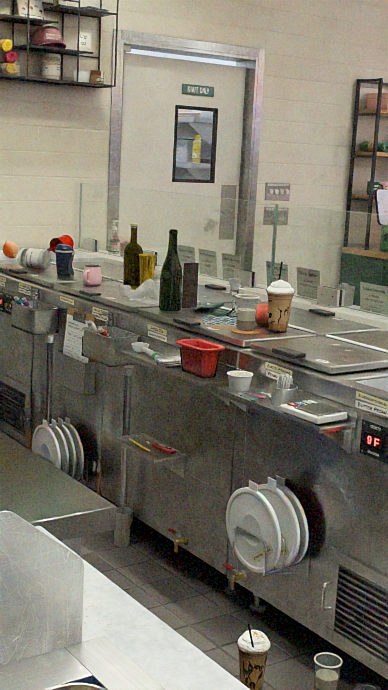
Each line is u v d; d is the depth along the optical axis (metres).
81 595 1.053
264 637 2.613
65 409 3.997
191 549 3.274
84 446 3.878
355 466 2.574
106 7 5.252
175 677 1.008
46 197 5.260
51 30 4.893
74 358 3.786
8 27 4.953
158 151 5.704
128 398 3.471
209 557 3.186
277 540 2.639
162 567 3.410
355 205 6.625
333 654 2.625
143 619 1.130
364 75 6.444
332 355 2.825
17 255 4.910
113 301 3.655
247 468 2.976
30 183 5.189
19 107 5.070
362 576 2.791
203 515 3.198
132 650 1.058
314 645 2.911
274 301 3.134
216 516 3.135
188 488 3.262
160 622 1.125
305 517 2.700
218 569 3.147
